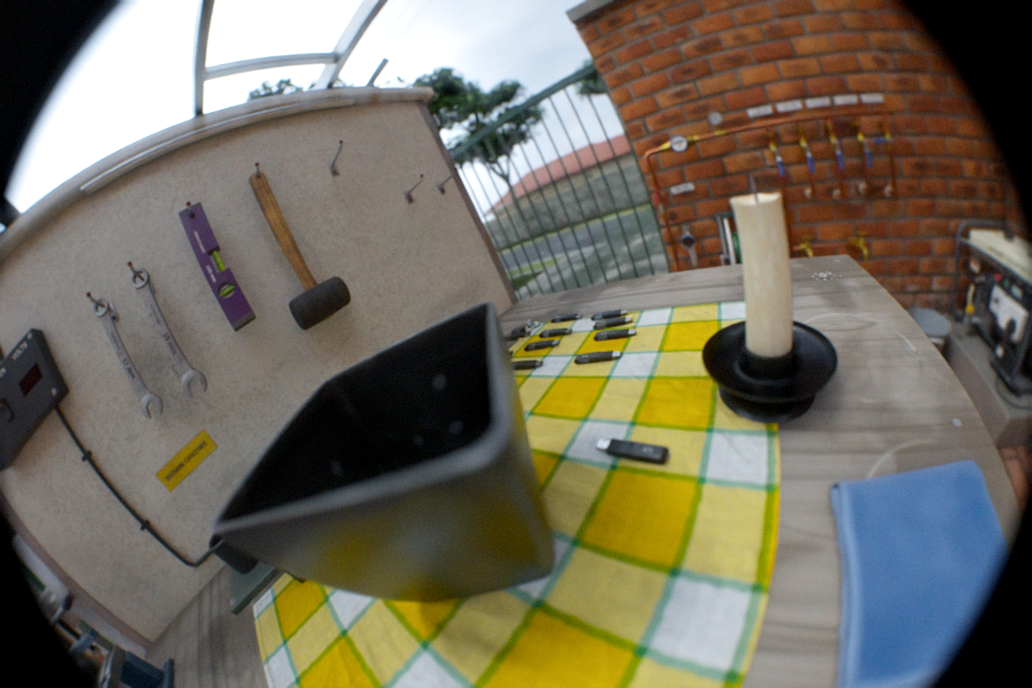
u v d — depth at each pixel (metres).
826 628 0.060
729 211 1.137
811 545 0.104
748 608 0.098
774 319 0.174
